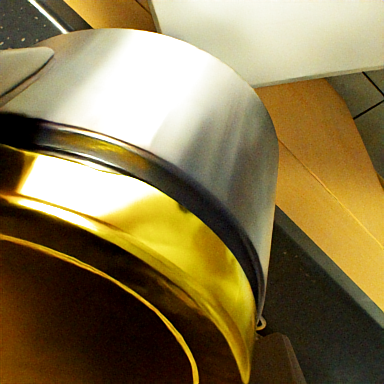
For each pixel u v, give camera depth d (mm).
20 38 216
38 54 87
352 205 450
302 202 344
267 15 171
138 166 94
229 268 90
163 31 176
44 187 78
